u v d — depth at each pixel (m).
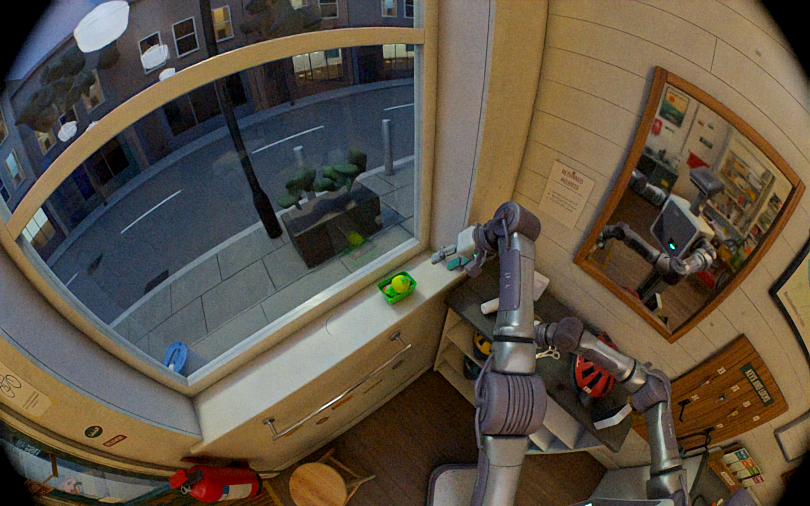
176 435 0.377
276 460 0.992
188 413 0.482
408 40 0.400
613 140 0.477
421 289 0.847
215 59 0.220
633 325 0.657
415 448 1.299
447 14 0.370
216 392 0.577
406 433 1.367
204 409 0.532
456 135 0.584
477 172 0.603
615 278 0.656
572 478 1.020
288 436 0.876
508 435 0.287
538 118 0.628
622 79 0.356
